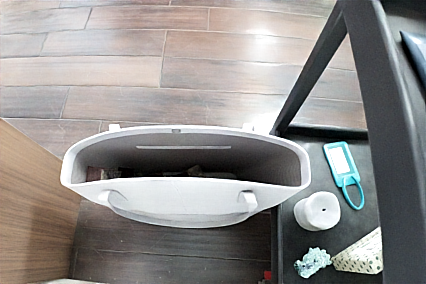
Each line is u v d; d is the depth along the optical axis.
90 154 0.507
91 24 0.888
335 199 0.482
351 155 0.588
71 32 0.878
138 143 0.463
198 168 0.618
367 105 0.221
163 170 0.691
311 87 0.409
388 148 0.190
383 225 0.190
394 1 0.253
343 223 0.541
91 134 0.754
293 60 0.839
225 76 0.817
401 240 0.168
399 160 0.177
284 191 0.410
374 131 0.209
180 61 0.834
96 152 0.506
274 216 0.525
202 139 0.437
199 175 0.611
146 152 0.521
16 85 0.810
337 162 0.575
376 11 0.204
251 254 0.656
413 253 0.155
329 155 0.580
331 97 0.797
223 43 0.858
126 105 0.784
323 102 0.791
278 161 0.515
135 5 0.916
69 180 0.469
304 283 0.505
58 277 0.588
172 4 0.916
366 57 0.221
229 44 0.857
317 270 0.506
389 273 0.177
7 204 0.417
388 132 0.190
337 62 0.841
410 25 0.249
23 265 0.461
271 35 0.871
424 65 0.216
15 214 0.438
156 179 0.368
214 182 0.371
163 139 0.441
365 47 0.223
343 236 0.533
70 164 0.476
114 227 0.674
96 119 0.769
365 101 0.224
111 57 0.840
